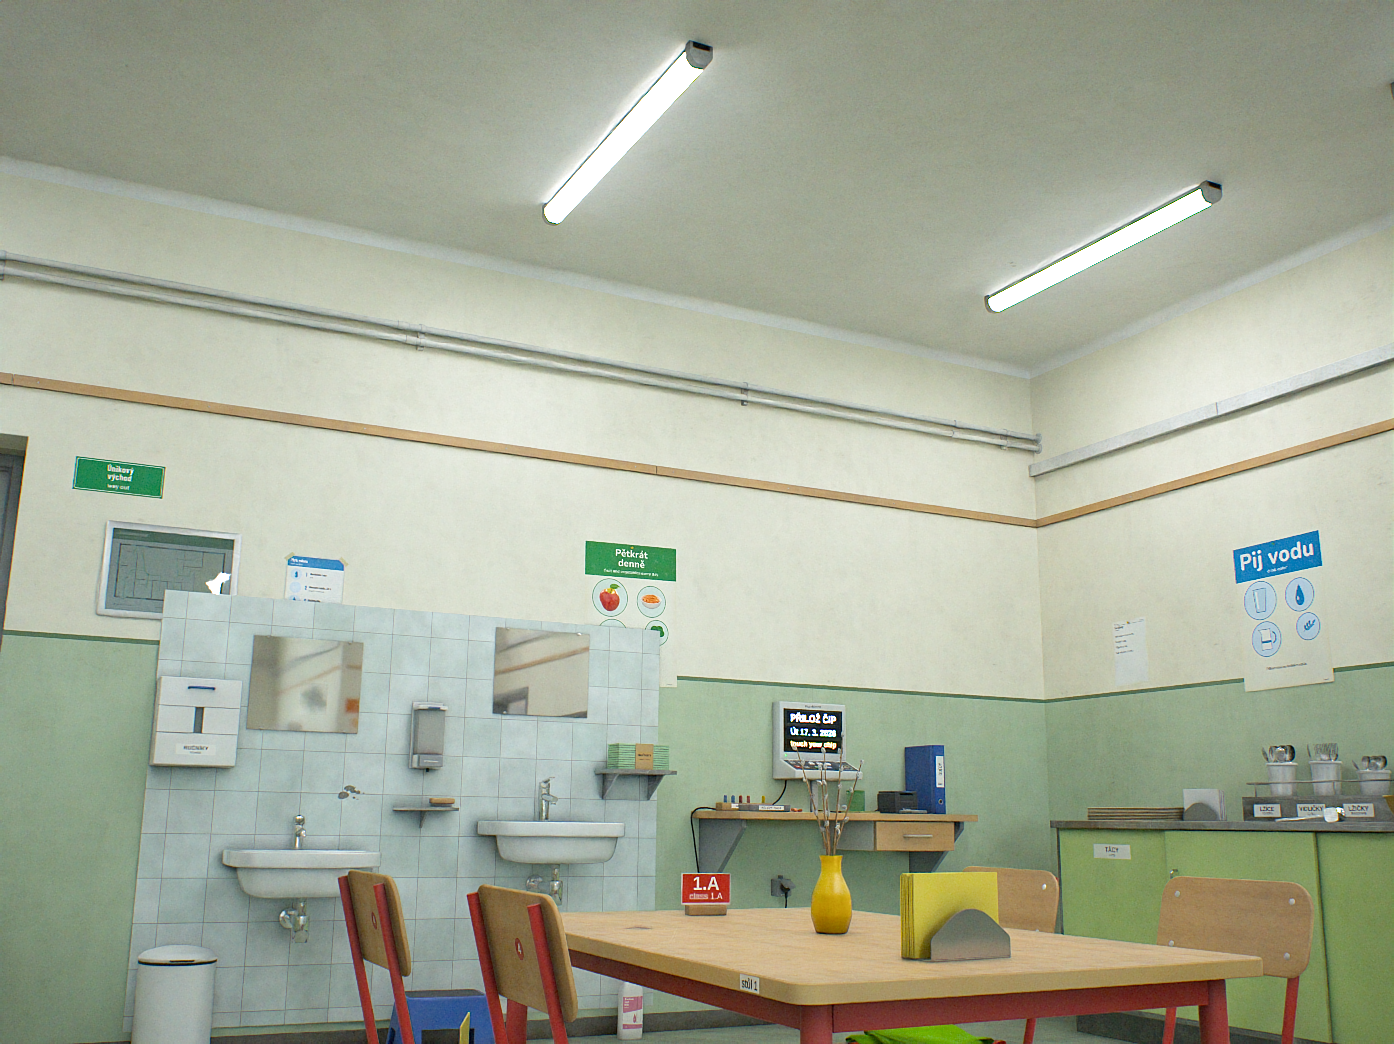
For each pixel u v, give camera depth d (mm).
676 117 4392
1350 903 4258
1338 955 4274
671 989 1943
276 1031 4584
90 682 4531
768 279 5704
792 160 4669
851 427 6218
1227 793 5391
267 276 5089
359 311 5231
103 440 4703
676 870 5383
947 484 6414
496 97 4283
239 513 4870
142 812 4526
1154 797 5737
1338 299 5176
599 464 5564
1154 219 4975
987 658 6320
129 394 4758
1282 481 5321
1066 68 4069
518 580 5316
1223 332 5682
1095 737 6095
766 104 4304
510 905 1755
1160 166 4667
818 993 1556
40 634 4489
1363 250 5097
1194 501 5724
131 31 3932
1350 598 4982
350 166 4751
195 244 4987
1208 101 4239
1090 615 6214
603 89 4228
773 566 5874
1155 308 5958
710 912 2633
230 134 4533
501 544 5313
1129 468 6094
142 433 4768
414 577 5124
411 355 5295
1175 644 5729
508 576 5300
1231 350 5632
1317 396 5215
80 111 4388
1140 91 4189
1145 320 6079
